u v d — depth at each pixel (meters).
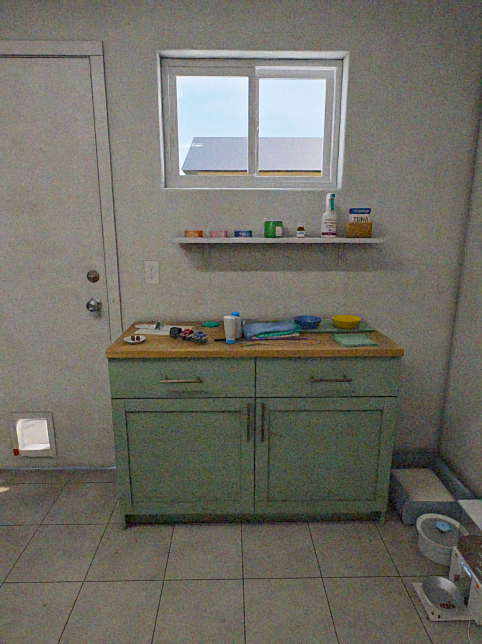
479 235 1.872
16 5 1.724
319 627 1.363
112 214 1.917
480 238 1.864
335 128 1.944
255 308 2.048
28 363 2.093
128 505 1.747
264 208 1.936
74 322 2.048
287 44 1.778
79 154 1.867
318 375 1.627
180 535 1.767
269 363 1.611
